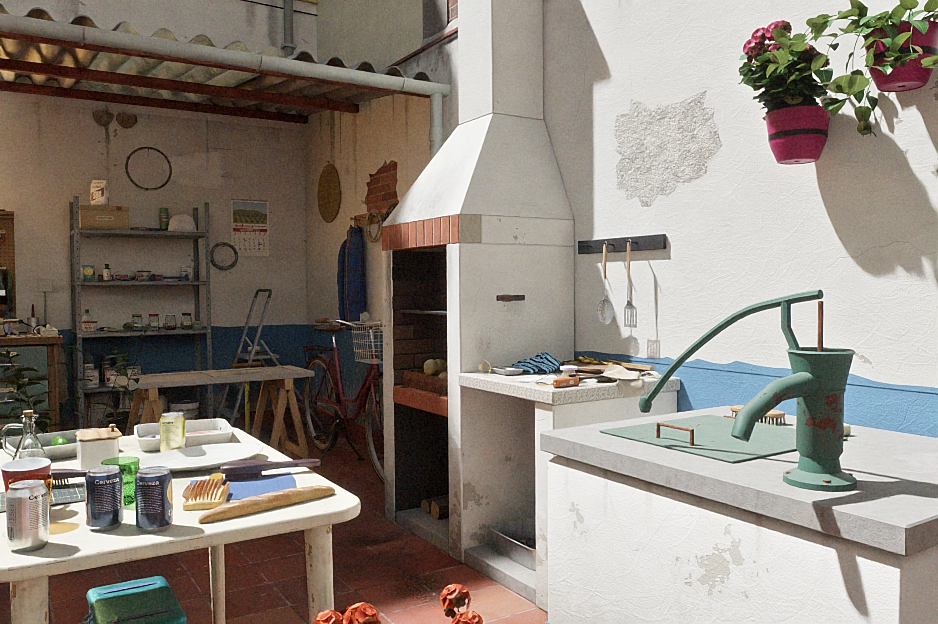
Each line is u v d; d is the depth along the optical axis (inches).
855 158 89.85
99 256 217.32
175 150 227.76
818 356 61.81
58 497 63.99
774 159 99.29
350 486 171.50
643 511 75.27
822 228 93.72
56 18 209.91
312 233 245.29
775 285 99.64
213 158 233.74
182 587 113.75
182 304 229.92
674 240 114.39
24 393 128.82
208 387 218.83
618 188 124.36
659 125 116.28
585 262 131.85
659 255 117.06
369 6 215.38
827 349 65.78
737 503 64.86
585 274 131.92
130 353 222.37
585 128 130.97
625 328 123.81
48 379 190.37
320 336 241.37
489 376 117.22
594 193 129.43
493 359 125.25
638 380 108.30
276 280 245.39
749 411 58.52
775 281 99.63
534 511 130.59
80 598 109.75
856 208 89.91
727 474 67.61
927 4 77.69
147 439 81.87
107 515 55.13
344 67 161.53
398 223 139.41
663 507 72.97
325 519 59.77
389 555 127.02
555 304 131.98
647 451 77.37
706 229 109.16
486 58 135.67
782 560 61.85
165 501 55.18
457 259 121.84
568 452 84.14
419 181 143.47
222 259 236.02
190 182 230.26
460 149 136.50
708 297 109.15
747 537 64.75
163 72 186.05
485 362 124.41
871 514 55.34
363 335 212.86
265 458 78.95
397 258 142.93
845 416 91.72
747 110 102.66
